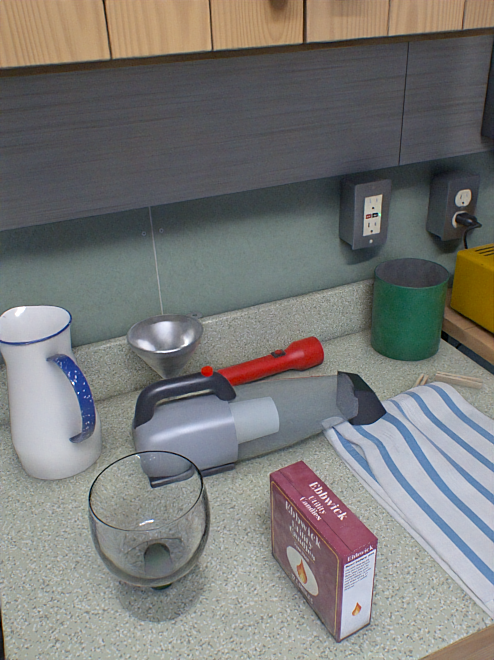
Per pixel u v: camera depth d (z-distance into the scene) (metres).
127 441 0.943
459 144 1.124
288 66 0.934
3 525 0.805
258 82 0.927
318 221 1.076
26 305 0.936
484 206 1.213
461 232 1.148
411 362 1.103
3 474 0.889
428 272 1.136
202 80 0.893
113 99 0.856
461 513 0.786
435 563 0.728
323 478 0.858
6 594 0.713
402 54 1.000
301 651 0.640
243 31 0.570
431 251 1.210
